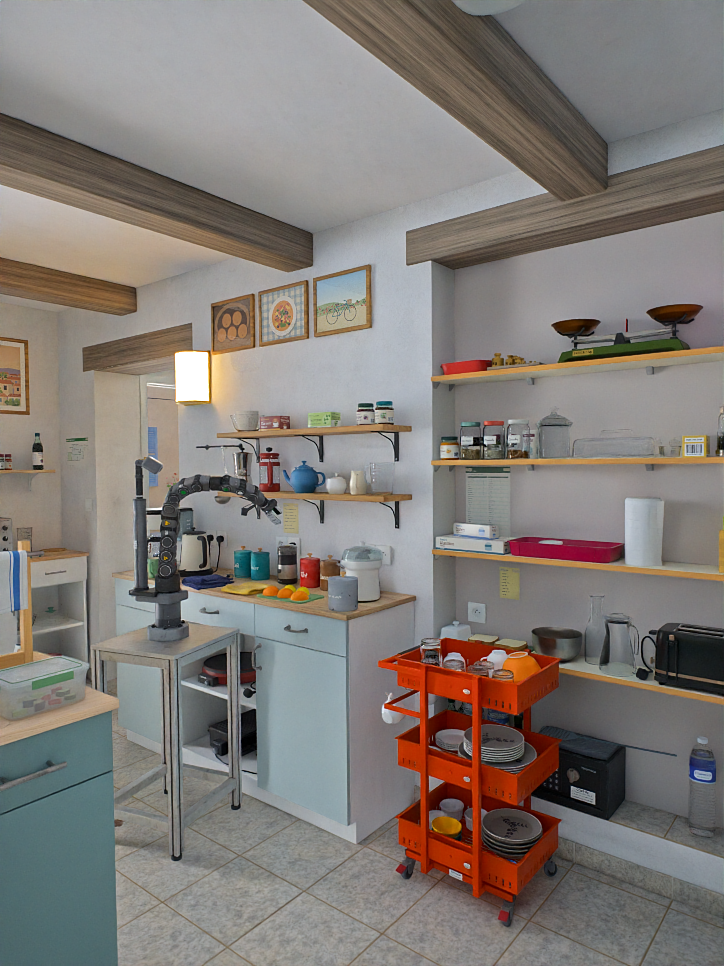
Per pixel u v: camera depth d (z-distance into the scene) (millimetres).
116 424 4509
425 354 2742
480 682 2089
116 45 1705
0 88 1893
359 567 2644
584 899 2193
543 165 2057
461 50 1486
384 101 1984
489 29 1583
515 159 2014
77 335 4498
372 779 2600
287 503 3273
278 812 2764
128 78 1852
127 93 1927
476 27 1533
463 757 2208
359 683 2529
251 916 2125
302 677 2610
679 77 1868
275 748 2720
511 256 2666
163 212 2470
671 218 2259
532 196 2419
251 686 3054
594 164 2146
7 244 3229
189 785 3003
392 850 2484
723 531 2093
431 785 2785
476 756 2087
